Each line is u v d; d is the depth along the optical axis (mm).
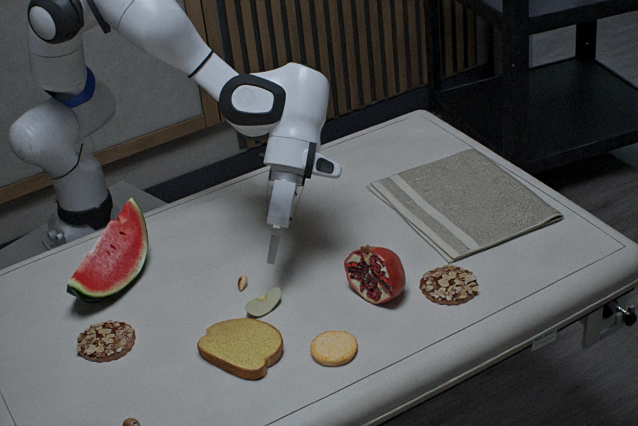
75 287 1621
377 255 1581
